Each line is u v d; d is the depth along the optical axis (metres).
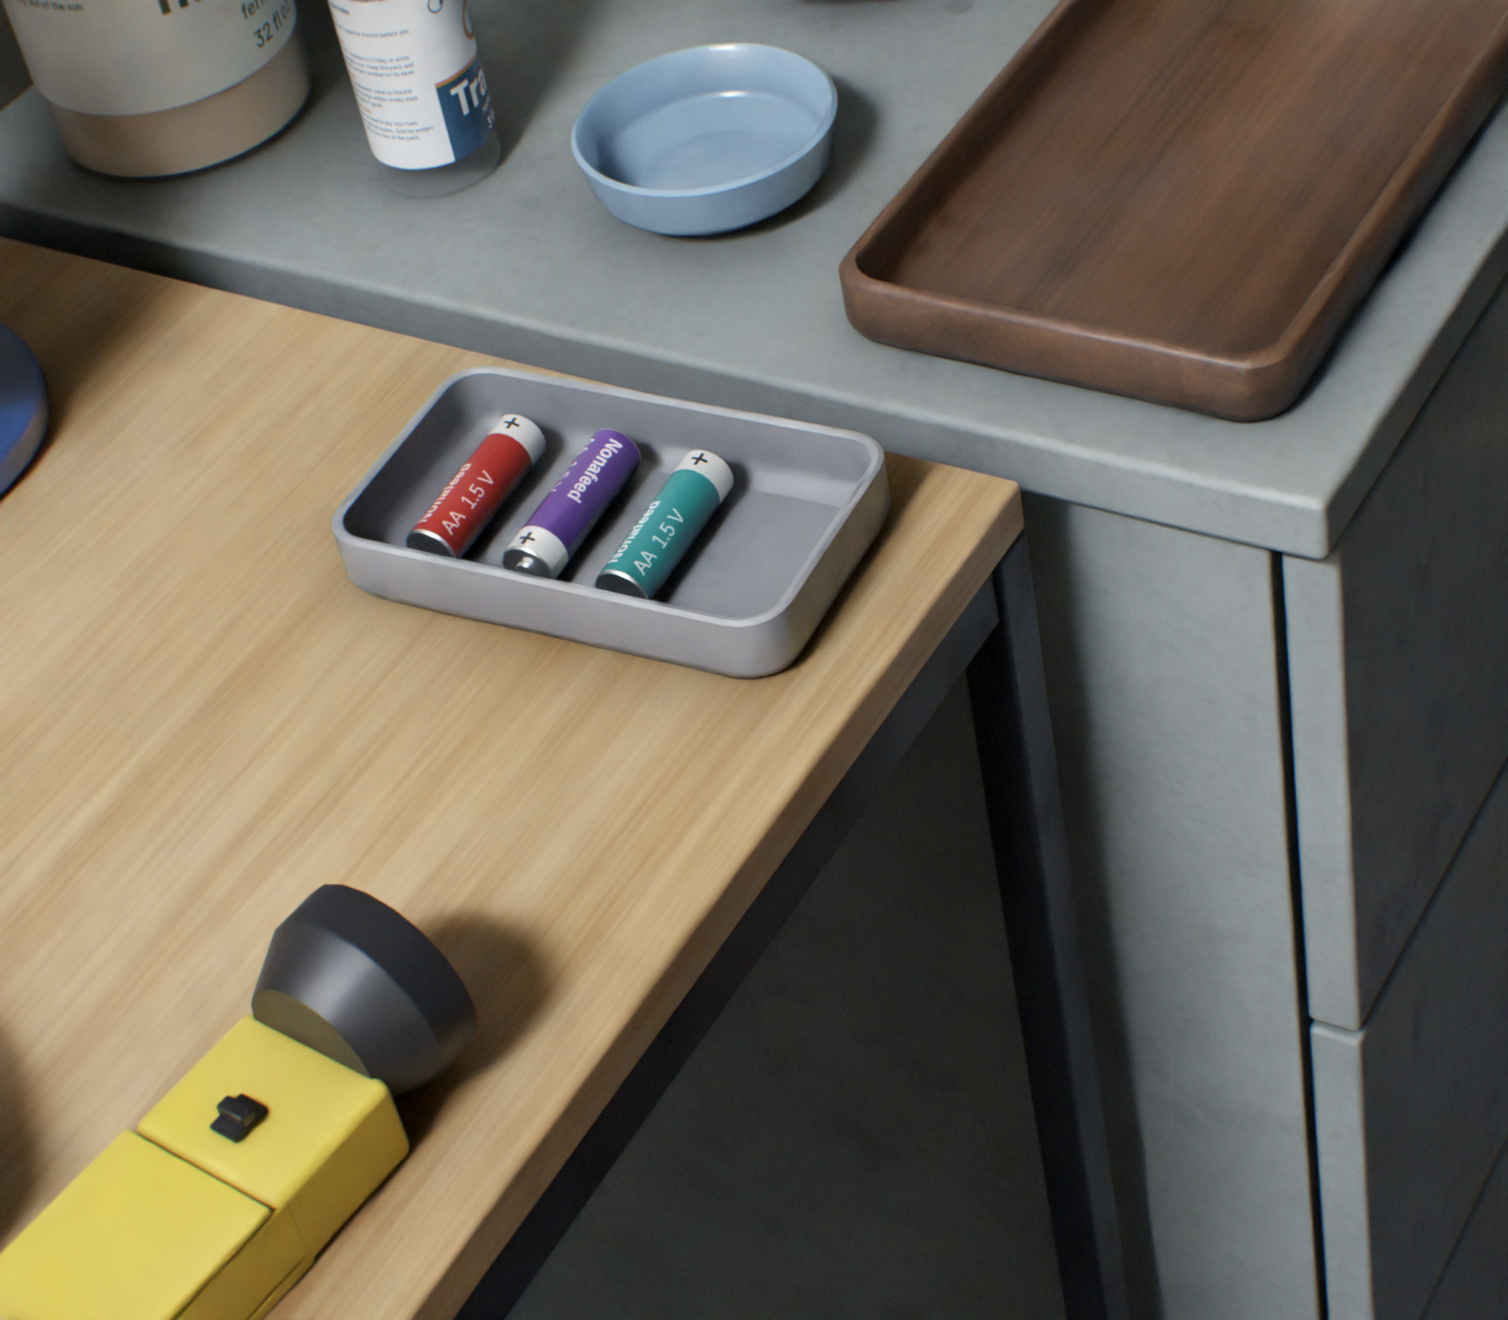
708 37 0.959
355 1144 0.628
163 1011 0.689
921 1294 1.133
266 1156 0.621
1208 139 0.865
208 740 0.754
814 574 0.733
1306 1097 0.933
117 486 0.836
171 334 0.886
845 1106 1.072
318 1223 0.626
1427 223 0.828
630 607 0.734
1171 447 0.777
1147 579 0.812
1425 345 0.792
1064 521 0.814
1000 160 0.873
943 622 0.757
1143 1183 1.007
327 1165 0.623
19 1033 0.691
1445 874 0.945
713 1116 1.125
